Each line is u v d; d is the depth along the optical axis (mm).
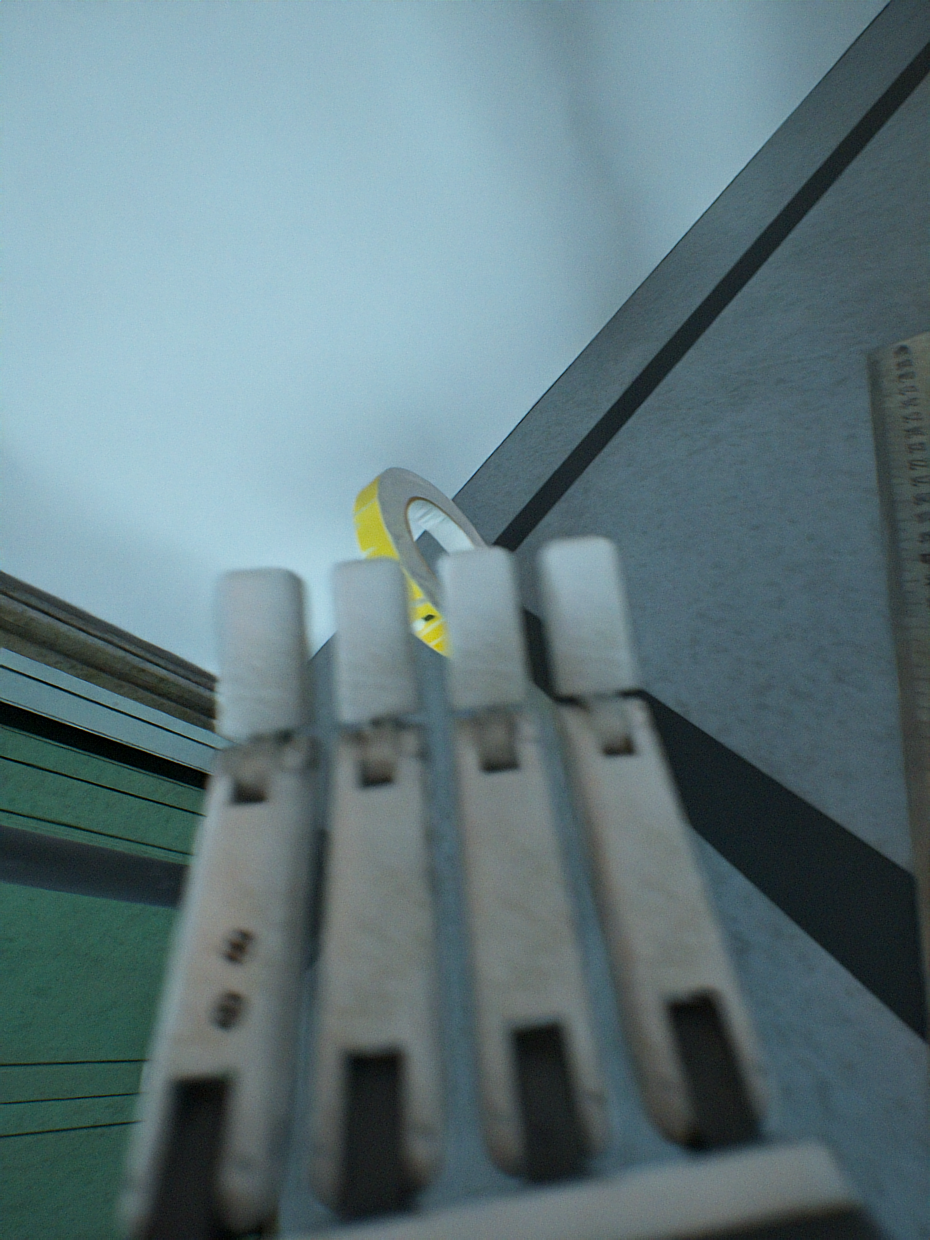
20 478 310
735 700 182
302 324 351
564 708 83
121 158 279
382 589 80
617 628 82
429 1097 53
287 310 343
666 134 426
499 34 341
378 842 68
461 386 423
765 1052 125
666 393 332
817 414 237
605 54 379
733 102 445
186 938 61
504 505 387
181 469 349
